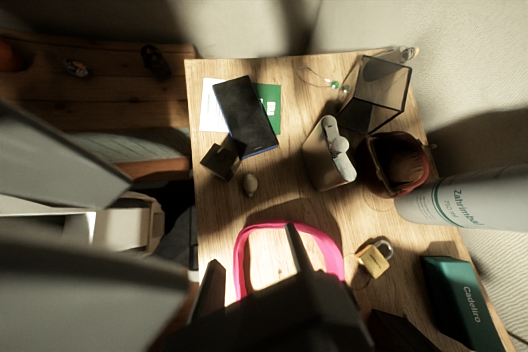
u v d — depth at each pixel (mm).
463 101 315
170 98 744
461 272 275
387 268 283
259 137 309
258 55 916
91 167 84
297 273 97
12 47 671
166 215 921
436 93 349
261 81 342
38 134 72
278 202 302
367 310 283
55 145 75
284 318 82
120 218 438
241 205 295
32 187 76
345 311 83
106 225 410
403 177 282
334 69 362
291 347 75
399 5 413
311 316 78
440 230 318
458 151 326
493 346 261
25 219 344
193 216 911
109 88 728
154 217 739
